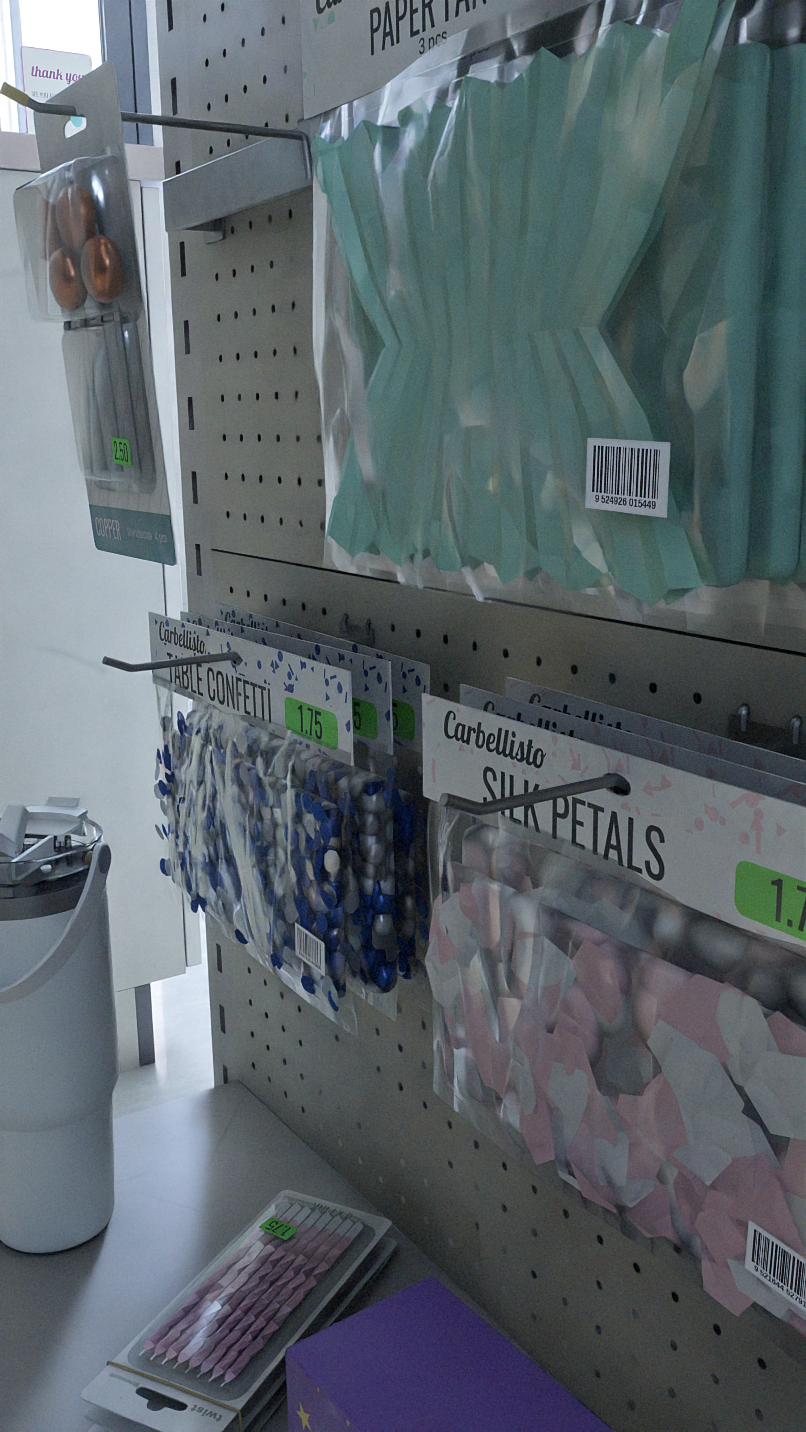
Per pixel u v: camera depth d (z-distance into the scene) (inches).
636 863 17.38
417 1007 28.78
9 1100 28.85
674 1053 16.79
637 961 17.48
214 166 28.63
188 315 33.81
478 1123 27.30
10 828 28.63
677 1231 17.51
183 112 32.43
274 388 30.41
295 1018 34.23
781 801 15.09
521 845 20.73
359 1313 19.48
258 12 28.64
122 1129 35.62
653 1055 17.43
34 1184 29.63
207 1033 55.47
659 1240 22.80
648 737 19.30
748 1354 21.27
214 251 32.05
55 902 28.15
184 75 32.10
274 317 29.94
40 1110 28.95
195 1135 35.26
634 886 19.09
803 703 18.44
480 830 21.54
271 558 31.74
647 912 18.21
